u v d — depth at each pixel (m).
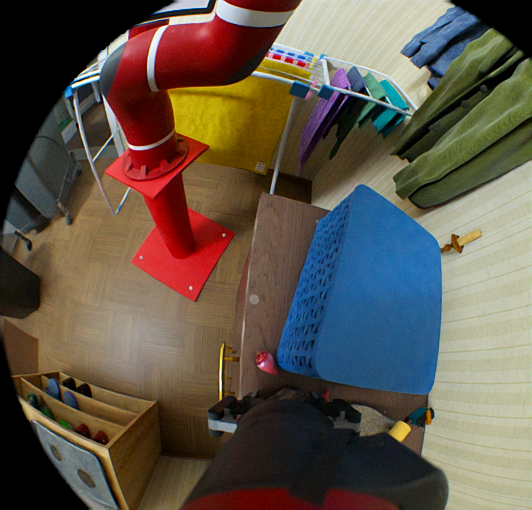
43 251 0.474
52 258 0.521
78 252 0.642
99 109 0.705
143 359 0.738
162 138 0.311
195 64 0.140
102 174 0.761
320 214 0.362
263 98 0.443
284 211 0.332
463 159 0.225
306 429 0.079
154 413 0.639
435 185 0.314
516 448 0.145
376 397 0.316
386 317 0.216
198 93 0.376
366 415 0.287
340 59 0.519
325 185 1.127
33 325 0.364
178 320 0.870
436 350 0.243
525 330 0.210
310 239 0.339
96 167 0.734
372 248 0.234
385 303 0.221
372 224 0.245
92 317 0.641
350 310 0.199
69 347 0.517
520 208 0.224
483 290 0.303
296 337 0.232
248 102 0.451
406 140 0.314
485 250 0.304
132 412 0.498
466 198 0.343
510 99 0.103
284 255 0.312
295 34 0.393
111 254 0.758
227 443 0.071
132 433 0.387
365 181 0.738
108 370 0.624
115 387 0.618
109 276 0.734
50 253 0.512
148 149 0.307
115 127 0.594
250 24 0.093
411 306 0.239
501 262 0.270
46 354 0.396
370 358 0.195
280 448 0.058
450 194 0.327
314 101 0.765
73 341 0.542
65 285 0.568
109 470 0.188
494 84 0.120
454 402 0.309
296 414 0.102
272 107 0.481
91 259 0.687
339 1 0.212
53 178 0.346
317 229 0.340
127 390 0.648
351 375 0.181
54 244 0.535
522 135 0.132
